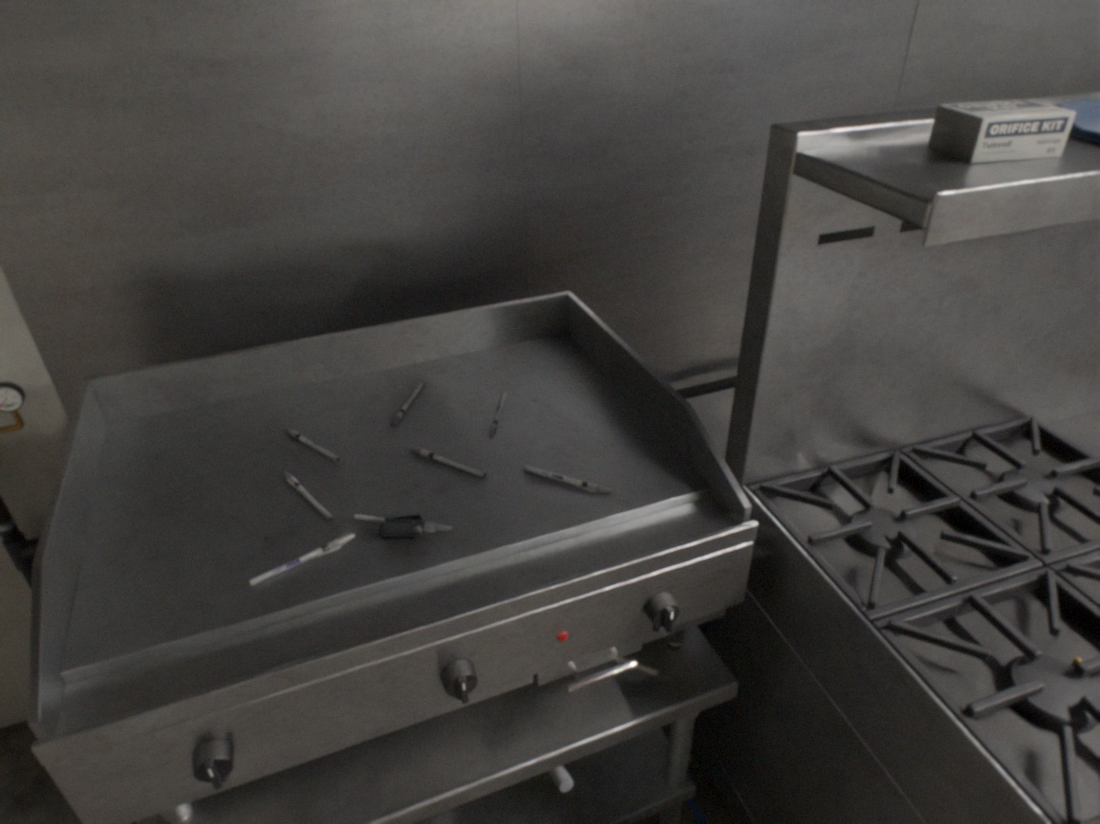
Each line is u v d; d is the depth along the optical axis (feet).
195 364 4.324
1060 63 6.790
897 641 3.045
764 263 3.336
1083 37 6.737
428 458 3.963
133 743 2.710
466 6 4.696
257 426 4.252
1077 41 6.734
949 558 3.580
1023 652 2.985
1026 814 2.488
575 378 4.656
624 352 4.372
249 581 3.186
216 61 4.343
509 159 5.298
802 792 3.923
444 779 3.575
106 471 3.912
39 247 4.478
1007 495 3.923
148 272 4.776
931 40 6.138
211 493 3.741
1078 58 6.841
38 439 5.052
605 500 3.644
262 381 4.531
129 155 4.415
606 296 6.198
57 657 2.851
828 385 3.744
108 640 2.959
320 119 4.706
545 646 3.327
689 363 6.922
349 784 3.561
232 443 4.112
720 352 7.000
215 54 4.324
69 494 3.397
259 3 4.280
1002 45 6.438
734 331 6.933
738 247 6.460
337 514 3.588
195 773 2.785
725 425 7.528
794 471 3.999
